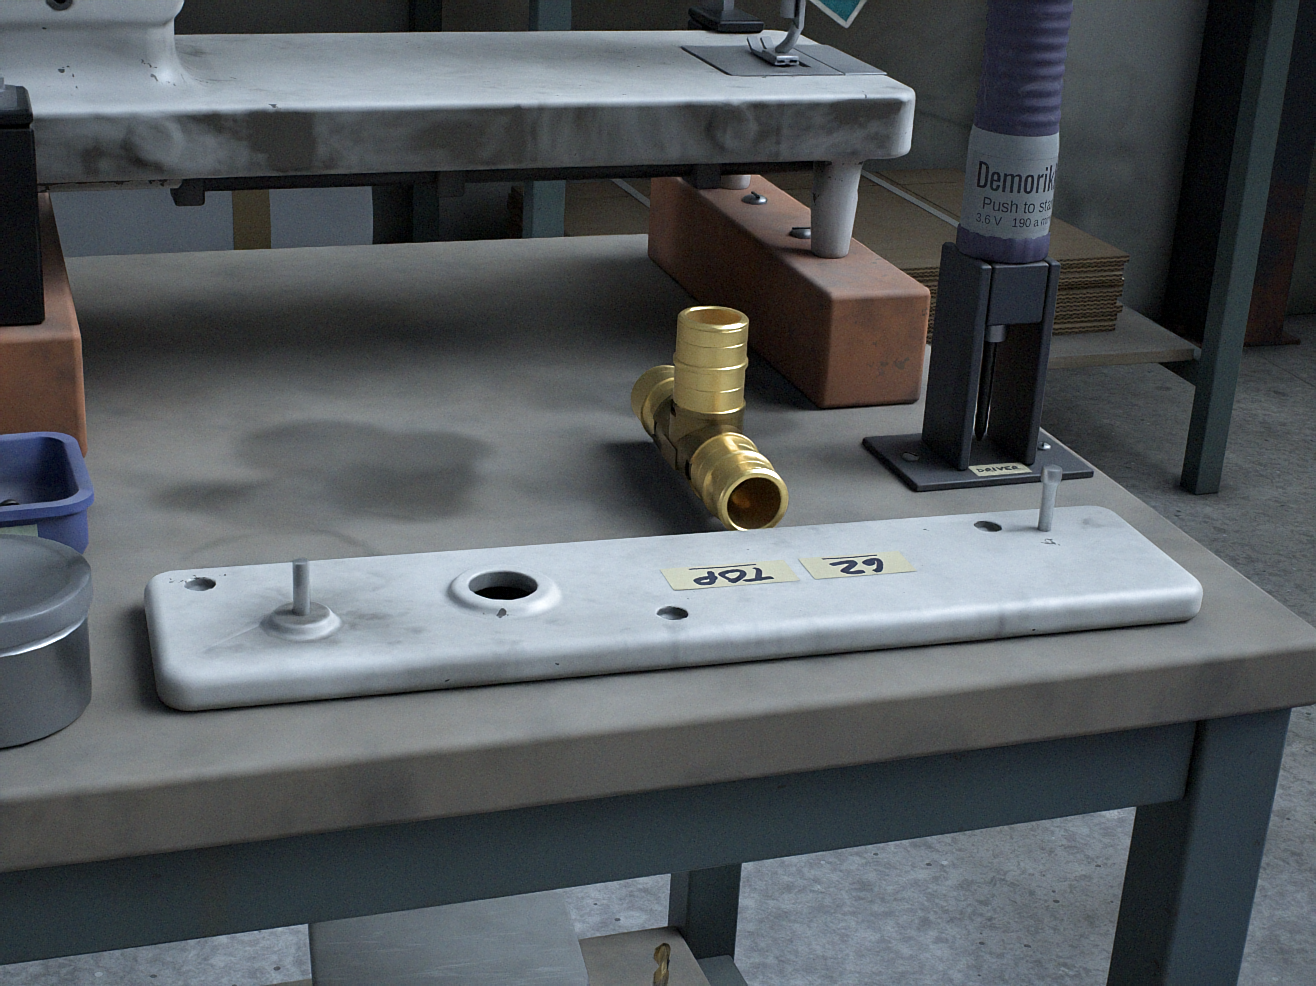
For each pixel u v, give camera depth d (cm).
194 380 98.8
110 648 72.6
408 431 93.9
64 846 64.5
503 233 311.0
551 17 226.7
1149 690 76.4
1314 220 357.9
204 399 96.4
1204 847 81.8
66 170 88.0
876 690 72.7
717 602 75.1
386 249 121.5
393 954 125.6
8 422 86.7
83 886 67.0
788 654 74.2
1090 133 336.9
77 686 67.1
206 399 96.5
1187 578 79.3
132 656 72.1
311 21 289.7
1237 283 269.7
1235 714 78.3
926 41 321.2
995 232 88.2
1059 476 81.9
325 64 98.8
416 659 70.1
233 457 89.9
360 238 269.9
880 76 103.2
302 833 67.1
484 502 86.7
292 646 70.1
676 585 76.2
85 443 88.4
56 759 65.3
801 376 100.9
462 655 70.5
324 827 67.3
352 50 102.5
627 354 105.8
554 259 121.4
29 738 65.8
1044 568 79.5
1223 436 278.6
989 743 74.9
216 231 262.8
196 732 67.4
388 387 99.3
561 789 69.7
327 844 69.3
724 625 73.4
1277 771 81.5
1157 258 350.4
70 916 67.2
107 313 107.7
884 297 98.0
